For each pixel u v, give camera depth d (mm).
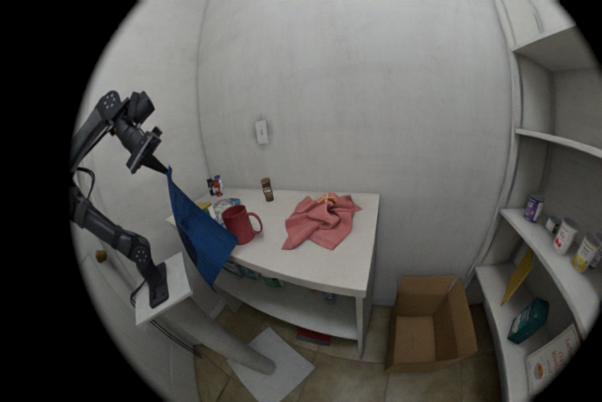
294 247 399
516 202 517
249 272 765
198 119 765
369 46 472
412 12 369
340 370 575
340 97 577
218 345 296
